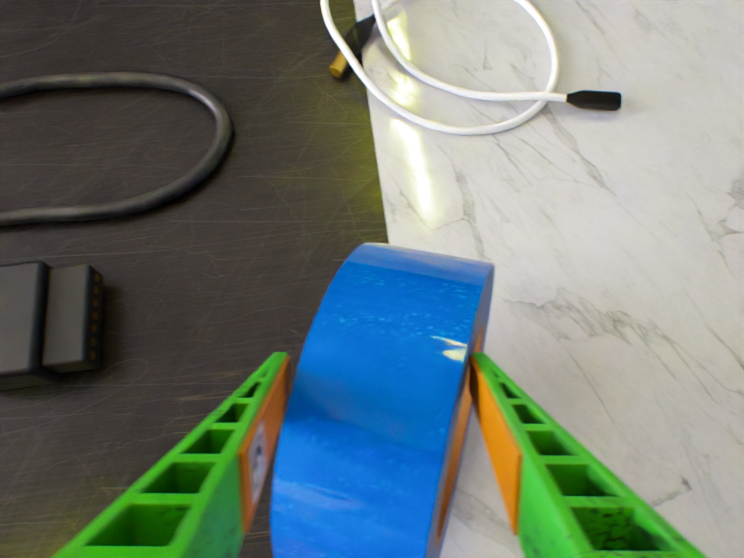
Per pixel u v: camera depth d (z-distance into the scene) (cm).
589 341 30.7
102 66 39.3
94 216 34.5
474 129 35.1
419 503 16.5
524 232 33.1
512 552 27.3
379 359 17.6
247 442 13.0
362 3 39.7
